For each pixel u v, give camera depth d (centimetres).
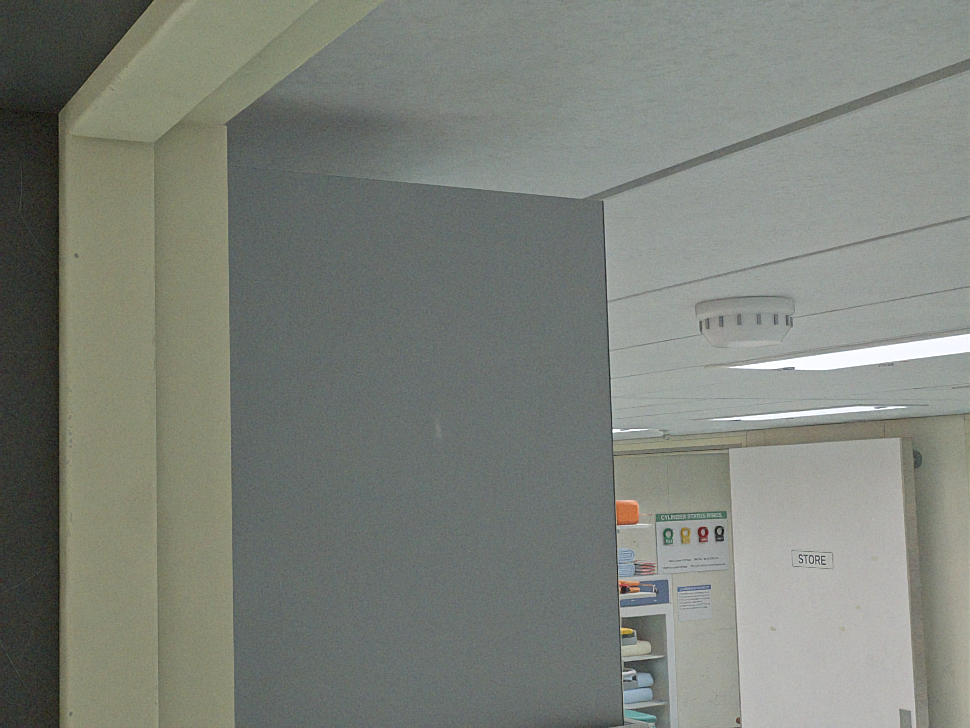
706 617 956.1
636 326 161.0
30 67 36.5
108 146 40.6
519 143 72.8
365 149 73.2
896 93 66.1
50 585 39.5
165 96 36.3
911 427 449.7
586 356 67.7
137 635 39.7
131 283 40.6
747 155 77.1
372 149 73.2
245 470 58.4
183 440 42.1
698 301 140.2
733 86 63.4
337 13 33.8
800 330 171.1
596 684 66.2
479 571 63.6
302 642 58.9
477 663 63.0
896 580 433.5
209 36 31.7
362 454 61.2
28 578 39.2
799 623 480.1
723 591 966.2
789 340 183.1
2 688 38.6
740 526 514.3
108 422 39.8
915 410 399.7
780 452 491.3
